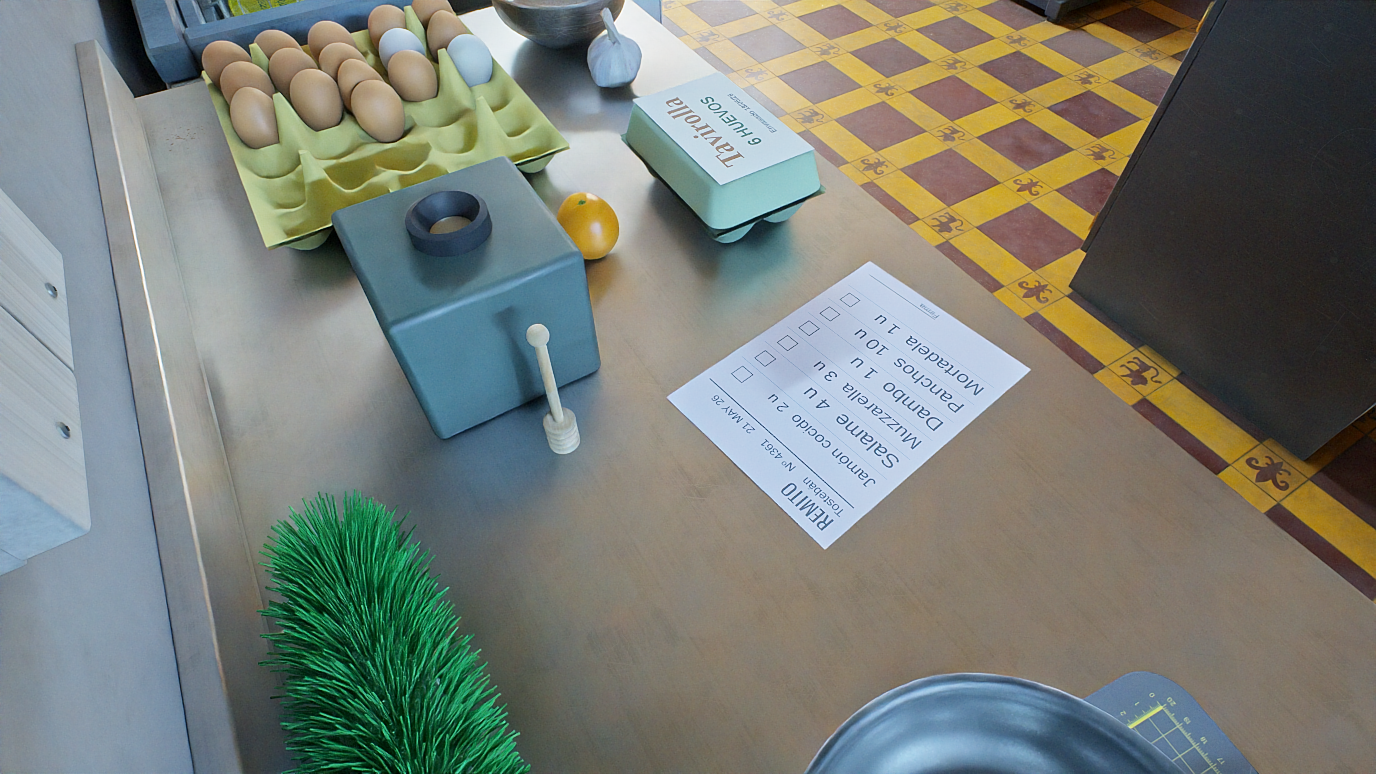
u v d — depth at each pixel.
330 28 0.700
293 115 0.630
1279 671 0.379
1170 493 0.445
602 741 0.360
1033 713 0.339
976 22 2.600
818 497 0.443
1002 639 0.390
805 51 2.479
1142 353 1.627
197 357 0.513
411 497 0.446
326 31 0.698
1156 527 0.431
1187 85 1.344
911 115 2.231
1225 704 0.369
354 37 0.751
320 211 0.591
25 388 0.224
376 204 0.449
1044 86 2.330
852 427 0.475
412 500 0.445
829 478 0.452
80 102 0.606
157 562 0.355
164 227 0.597
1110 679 0.377
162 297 0.500
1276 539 0.426
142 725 0.281
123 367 0.428
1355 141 1.166
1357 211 1.202
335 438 0.473
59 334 0.264
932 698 0.337
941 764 0.345
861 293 0.553
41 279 0.271
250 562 0.420
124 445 0.380
